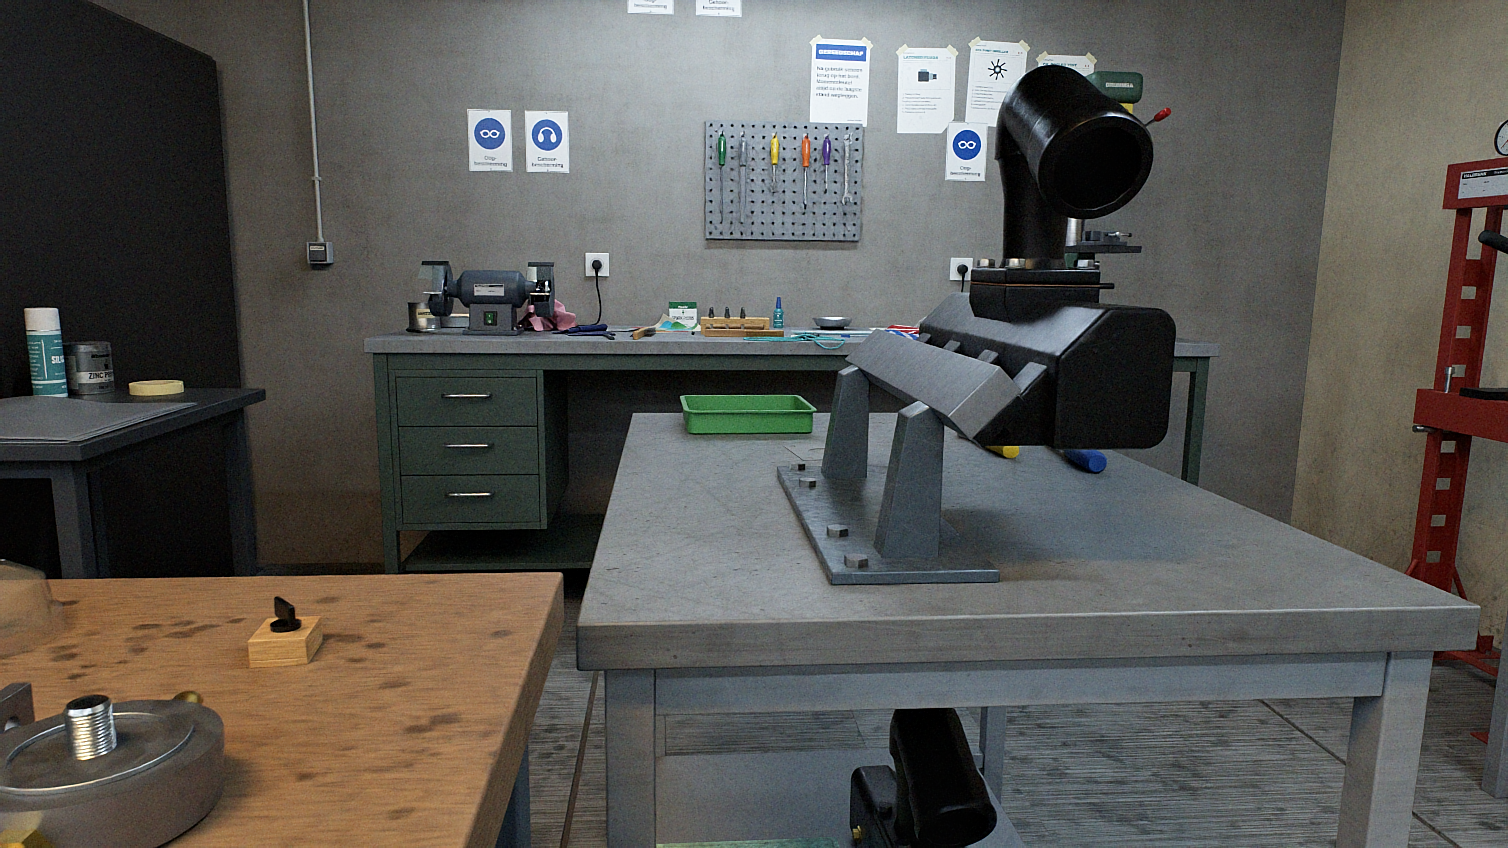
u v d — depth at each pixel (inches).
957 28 140.42
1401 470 133.72
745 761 73.96
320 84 134.49
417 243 139.12
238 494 97.24
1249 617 31.71
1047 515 43.60
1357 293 142.22
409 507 116.79
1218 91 145.13
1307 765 89.55
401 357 113.75
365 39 134.01
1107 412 33.01
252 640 21.36
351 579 27.50
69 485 69.79
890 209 143.97
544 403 116.43
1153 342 32.73
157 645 22.64
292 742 18.17
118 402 87.88
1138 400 33.03
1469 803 83.45
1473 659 107.95
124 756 15.21
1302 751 92.16
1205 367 122.11
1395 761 33.99
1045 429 33.66
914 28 139.91
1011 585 33.89
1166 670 32.82
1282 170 147.97
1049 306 37.19
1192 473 124.36
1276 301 151.38
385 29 134.01
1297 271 150.85
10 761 15.02
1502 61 117.27
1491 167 100.71
